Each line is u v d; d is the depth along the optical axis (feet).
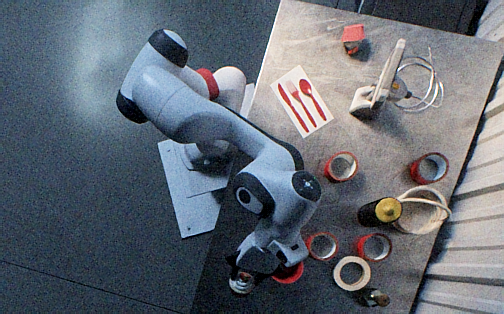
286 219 2.959
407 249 4.725
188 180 5.503
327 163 4.631
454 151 4.568
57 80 8.006
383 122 4.634
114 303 8.273
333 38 4.621
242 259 3.527
